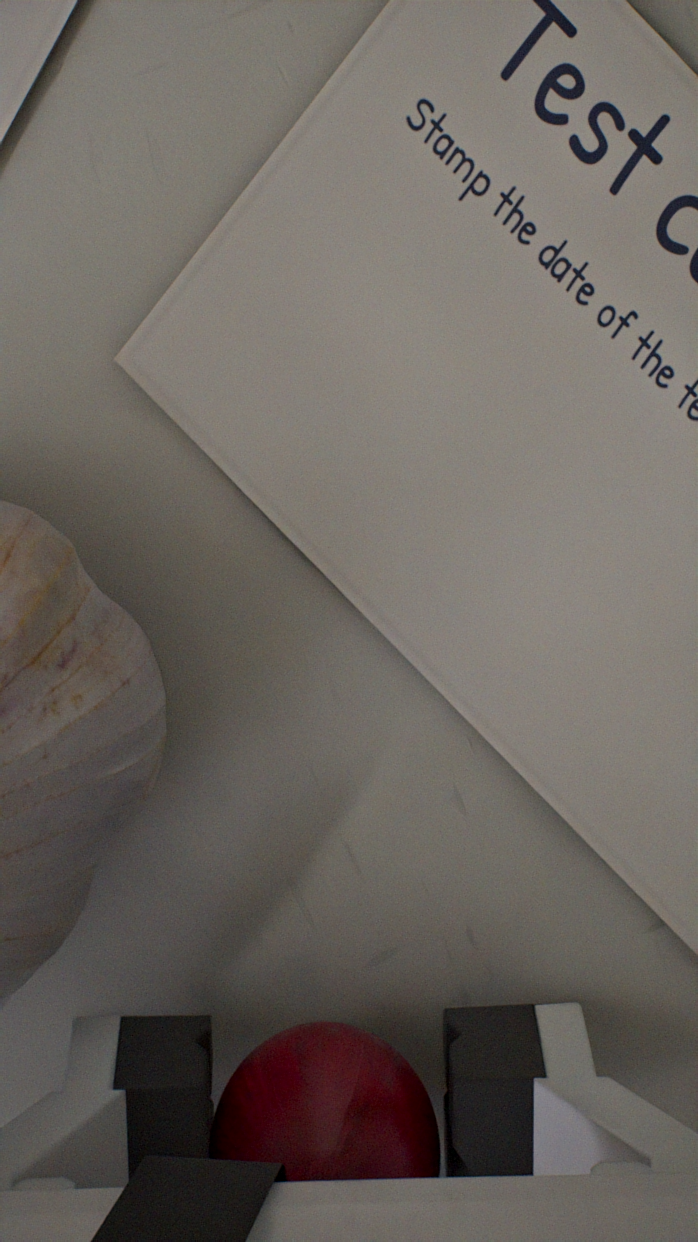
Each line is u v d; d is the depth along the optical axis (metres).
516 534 0.277
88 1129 0.255
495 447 0.276
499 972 0.283
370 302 0.275
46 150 0.275
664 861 0.280
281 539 0.279
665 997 0.284
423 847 0.282
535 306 0.275
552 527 0.277
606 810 0.280
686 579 0.278
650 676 0.278
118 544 0.279
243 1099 0.266
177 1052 0.267
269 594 0.280
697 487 0.277
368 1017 0.284
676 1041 0.284
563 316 0.275
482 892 0.283
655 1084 0.284
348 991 0.283
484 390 0.276
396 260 0.274
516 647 0.278
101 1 0.274
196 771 0.281
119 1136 0.260
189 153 0.275
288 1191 0.226
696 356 0.275
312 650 0.280
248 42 0.274
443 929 0.283
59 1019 0.284
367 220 0.274
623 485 0.277
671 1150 0.246
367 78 0.273
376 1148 0.262
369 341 0.275
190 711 0.281
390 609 0.278
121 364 0.275
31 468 0.278
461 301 0.275
